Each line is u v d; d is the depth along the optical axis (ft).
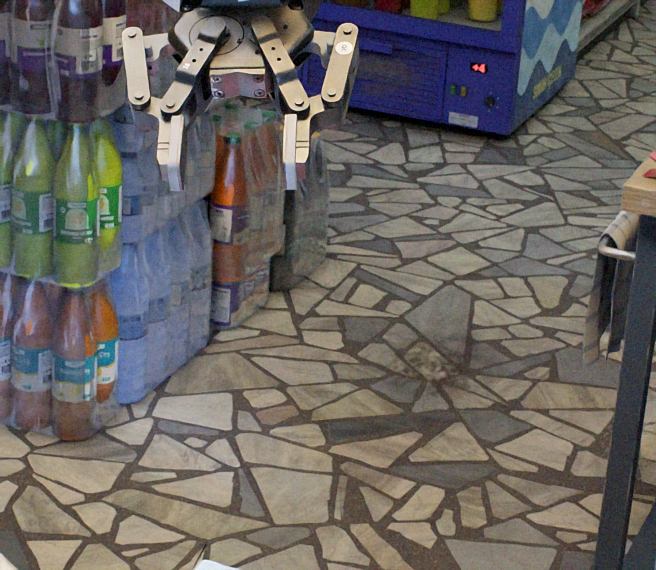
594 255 14.293
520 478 10.995
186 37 3.551
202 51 3.501
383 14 16.491
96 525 10.206
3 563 5.342
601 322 8.668
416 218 14.785
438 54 16.483
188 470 10.840
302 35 3.542
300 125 3.428
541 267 14.004
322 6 16.682
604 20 19.356
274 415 11.535
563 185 15.698
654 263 7.806
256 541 10.159
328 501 10.611
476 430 11.516
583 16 18.891
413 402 11.822
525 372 12.324
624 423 8.103
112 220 10.820
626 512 8.252
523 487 10.891
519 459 11.211
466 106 16.542
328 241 14.225
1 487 10.517
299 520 10.392
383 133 16.664
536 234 14.629
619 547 8.314
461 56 16.404
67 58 10.169
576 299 13.496
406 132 16.730
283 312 12.961
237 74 3.505
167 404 11.581
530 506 10.698
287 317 12.889
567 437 11.503
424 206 15.042
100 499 10.472
